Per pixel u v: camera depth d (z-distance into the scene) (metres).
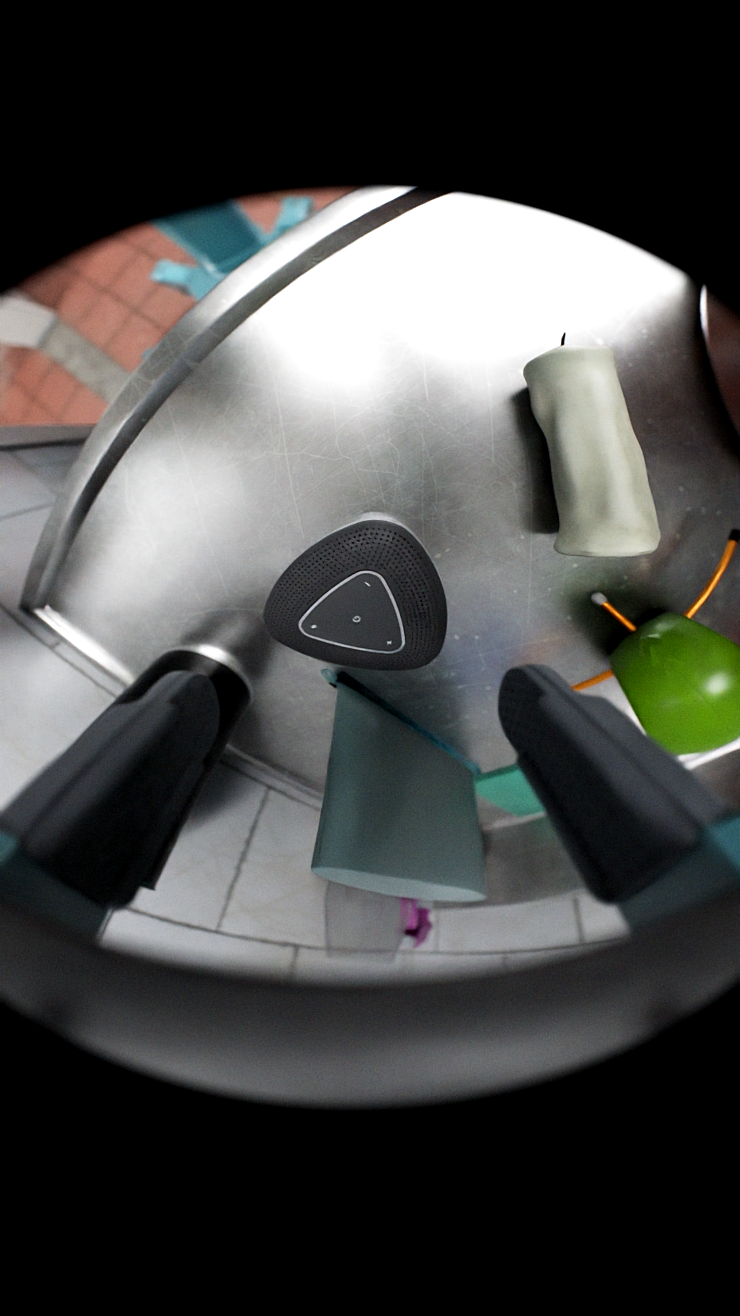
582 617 0.208
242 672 0.280
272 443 0.159
